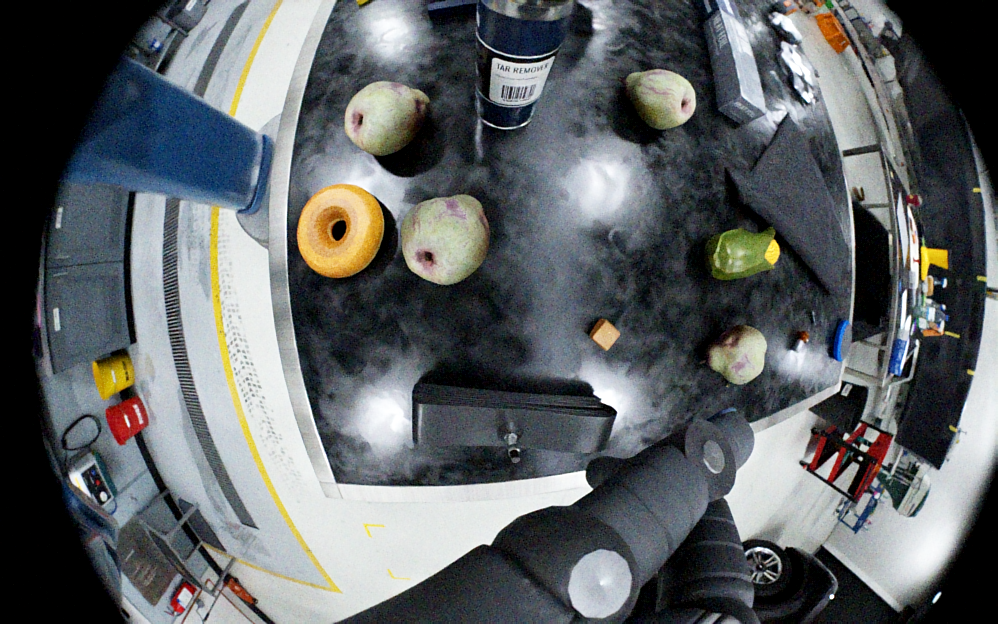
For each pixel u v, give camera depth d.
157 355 0.797
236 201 0.514
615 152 0.264
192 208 0.728
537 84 0.173
